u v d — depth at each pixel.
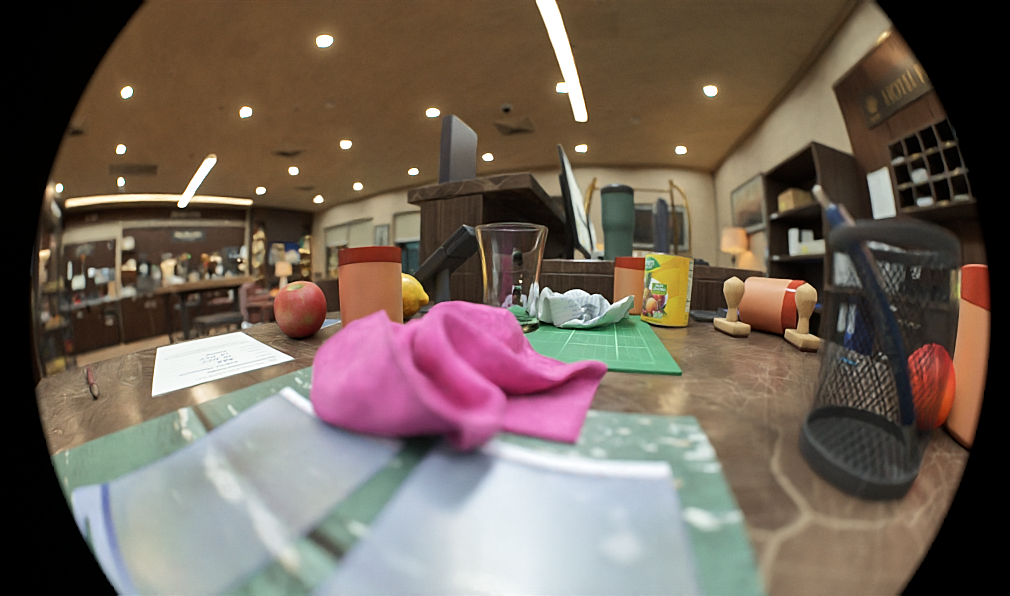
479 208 0.669
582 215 1.028
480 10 1.288
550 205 0.825
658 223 2.469
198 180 1.725
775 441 0.092
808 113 1.121
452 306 0.221
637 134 3.165
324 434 0.109
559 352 0.255
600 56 1.759
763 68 1.204
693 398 0.153
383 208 5.967
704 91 1.881
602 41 1.559
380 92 2.227
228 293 4.437
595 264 0.603
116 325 1.762
